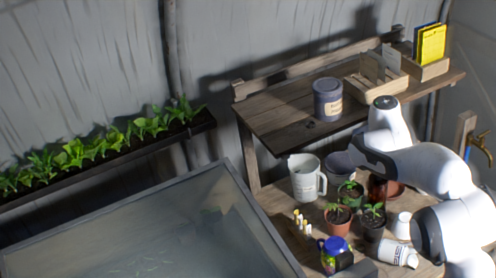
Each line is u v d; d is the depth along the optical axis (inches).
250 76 76.08
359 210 65.18
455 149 75.37
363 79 56.33
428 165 37.33
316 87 52.74
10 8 53.74
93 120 67.48
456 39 80.67
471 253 34.12
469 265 33.58
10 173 54.52
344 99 57.20
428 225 34.18
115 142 58.05
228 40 70.81
